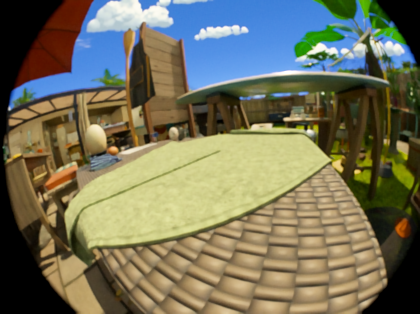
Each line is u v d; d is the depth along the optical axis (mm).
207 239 74
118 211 98
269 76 521
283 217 81
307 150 196
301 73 450
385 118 790
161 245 69
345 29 608
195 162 227
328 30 754
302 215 77
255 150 244
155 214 98
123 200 120
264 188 119
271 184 123
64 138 3200
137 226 81
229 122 724
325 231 55
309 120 935
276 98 4843
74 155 2528
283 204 95
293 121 1005
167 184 155
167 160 251
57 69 515
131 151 508
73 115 3320
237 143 324
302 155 180
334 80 395
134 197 127
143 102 832
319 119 888
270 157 197
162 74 1076
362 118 372
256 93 832
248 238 71
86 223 71
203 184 146
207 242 72
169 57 1124
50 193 255
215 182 147
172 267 52
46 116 1488
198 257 60
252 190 119
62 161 3285
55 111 1868
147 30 778
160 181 166
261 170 158
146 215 96
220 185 139
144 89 787
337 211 65
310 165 142
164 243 71
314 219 69
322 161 143
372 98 300
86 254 82
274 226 75
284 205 94
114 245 58
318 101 4007
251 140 336
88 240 54
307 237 57
